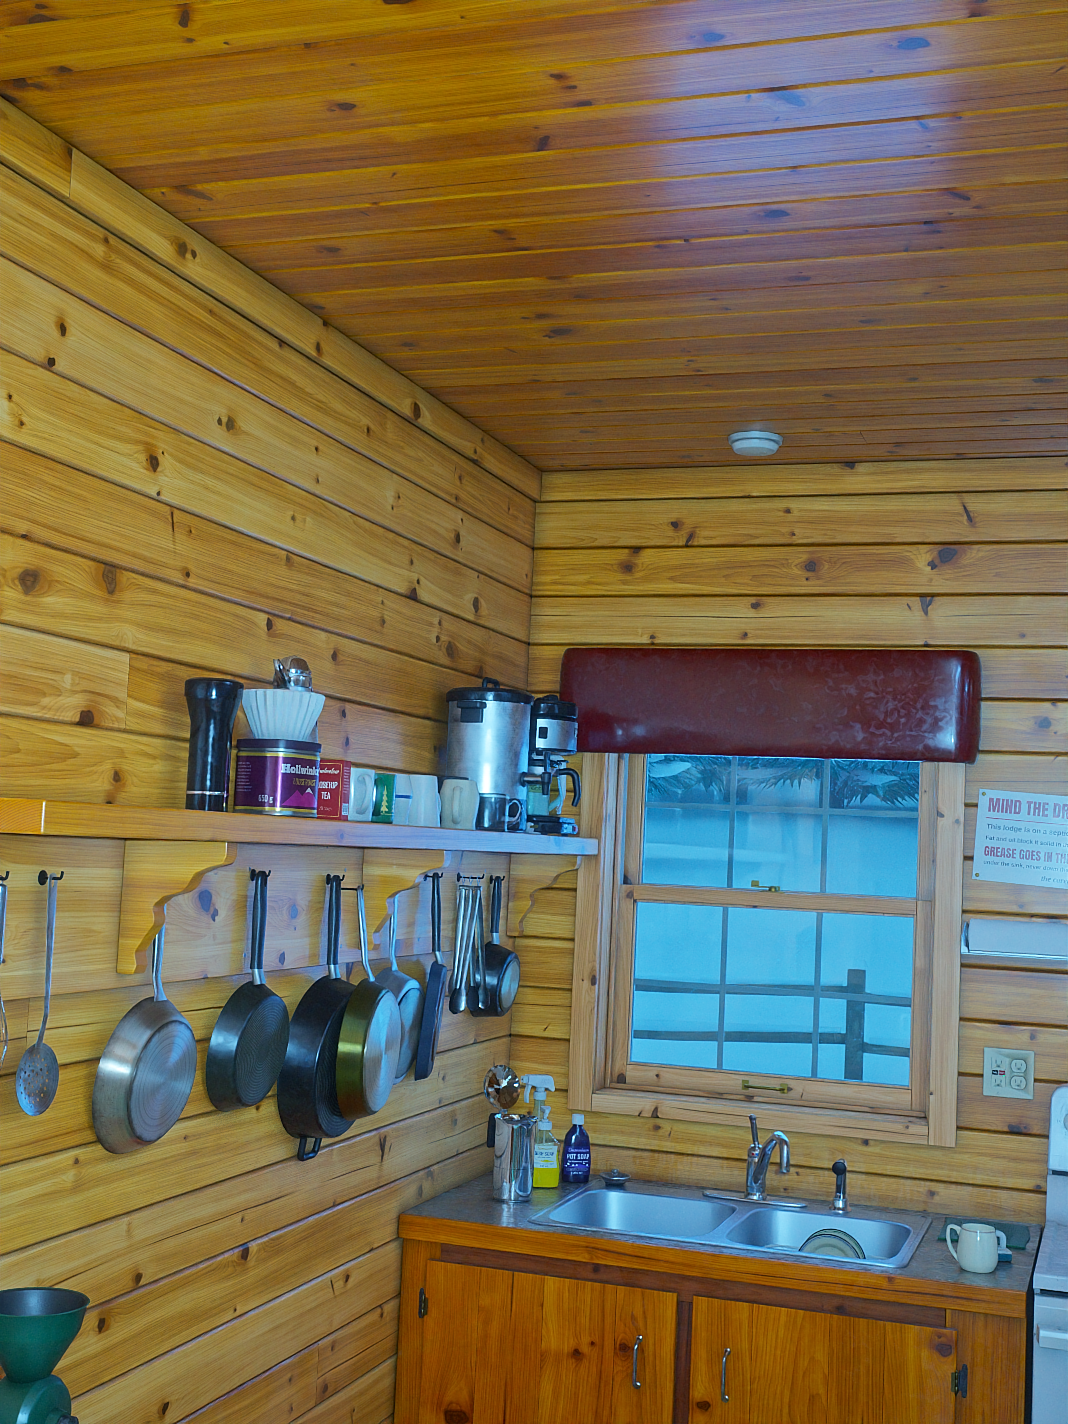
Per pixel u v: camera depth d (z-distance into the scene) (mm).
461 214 2759
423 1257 3823
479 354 3541
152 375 2806
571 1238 3683
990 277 2936
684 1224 4114
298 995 3341
